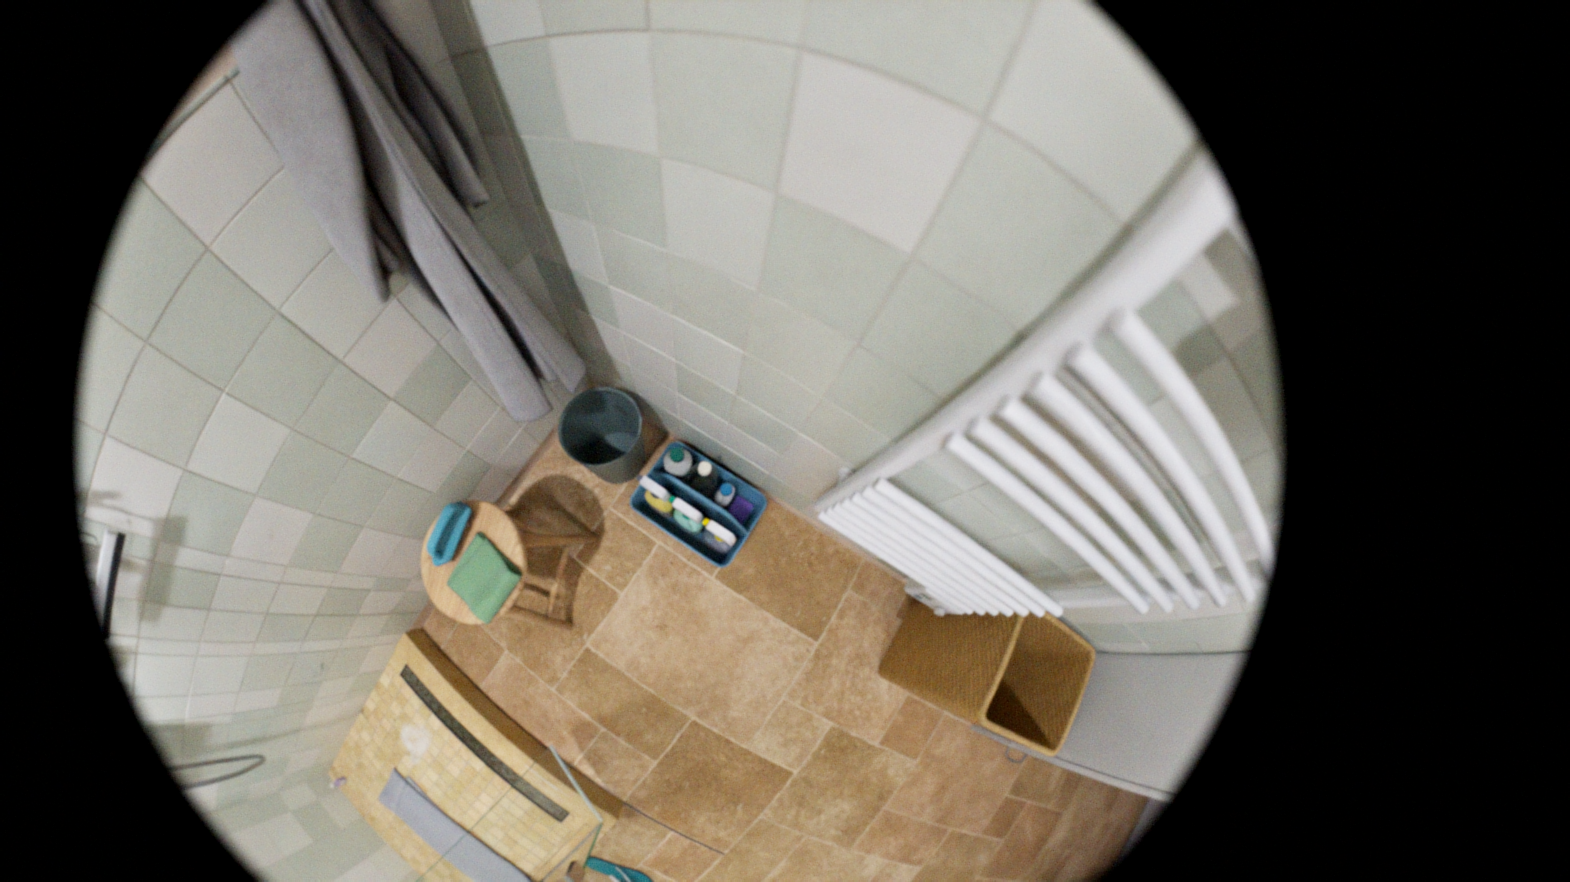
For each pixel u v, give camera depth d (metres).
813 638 1.029
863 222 0.284
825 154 0.248
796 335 0.482
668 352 0.754
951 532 0.454
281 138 0.153
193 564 0.258
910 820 0.735
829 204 0.290
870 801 0.792
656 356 0.804
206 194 0.134
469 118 0.396
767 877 0.701
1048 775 0.677
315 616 0.573
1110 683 0.400
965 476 0.469
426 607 1.031
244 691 0.366
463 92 0.354
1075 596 0.363
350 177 0.234
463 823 0.702
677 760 0.901
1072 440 0.279
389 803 0.671
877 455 0.590
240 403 0.304
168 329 0.158
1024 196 0.162
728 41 0.191
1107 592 0.300
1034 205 0.161
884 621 1.031
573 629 1.062
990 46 0.093
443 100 0.276
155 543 0.183
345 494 0.573
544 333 0.647
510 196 0.563
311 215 0.286
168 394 0.183
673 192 0.386
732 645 1.035
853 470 0.685
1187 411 0.097
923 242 0.260
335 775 0.695
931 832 0.695
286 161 0.179
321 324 0.390
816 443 0.696
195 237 0.148
